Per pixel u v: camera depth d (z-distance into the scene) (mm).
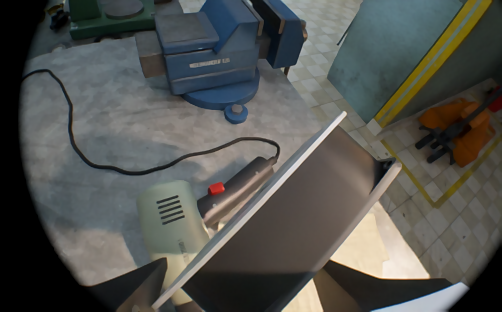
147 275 81
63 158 300
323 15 2864
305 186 93
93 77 405
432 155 1568
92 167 305
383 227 343
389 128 1737
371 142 1663
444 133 1448
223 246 85
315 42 2387
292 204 91
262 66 528
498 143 2036
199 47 336
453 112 1608
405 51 1332
